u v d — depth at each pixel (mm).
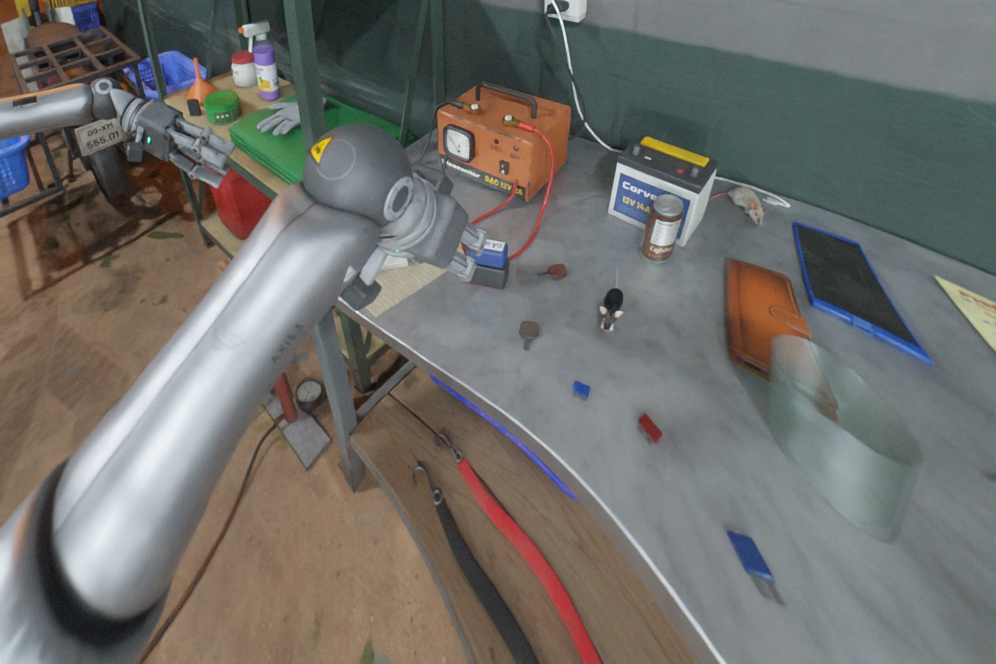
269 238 266
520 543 770
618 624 727
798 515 398
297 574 902
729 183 790
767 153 750
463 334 568
